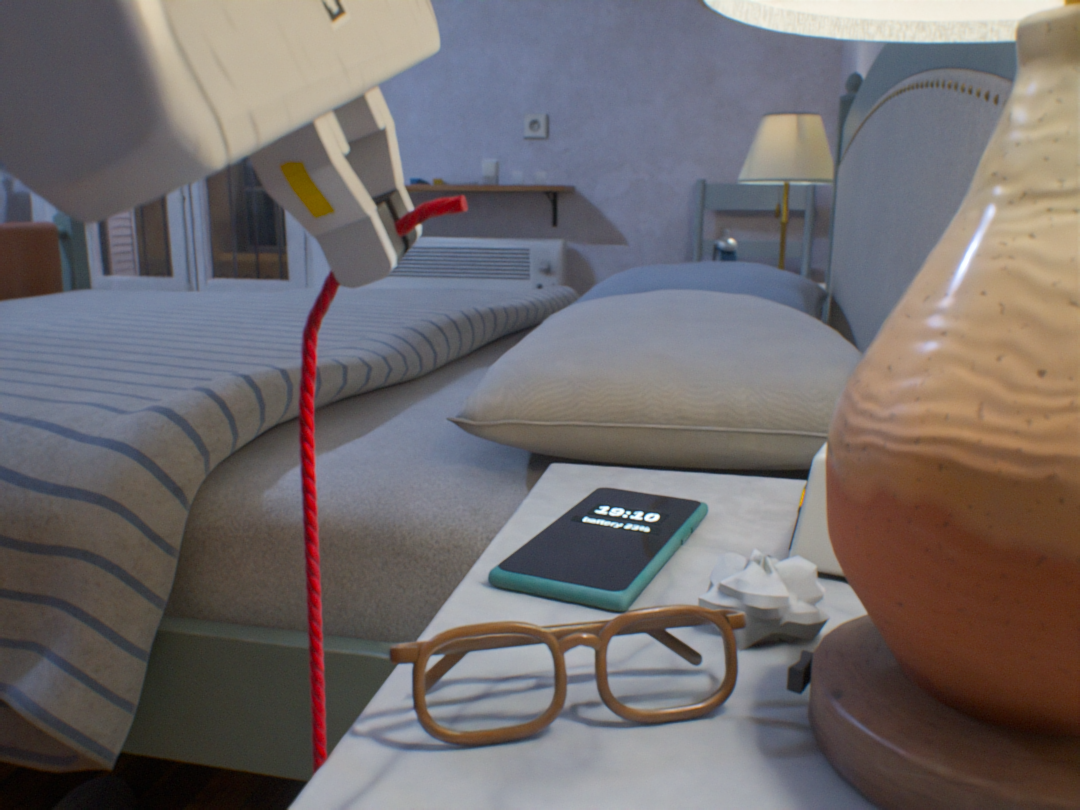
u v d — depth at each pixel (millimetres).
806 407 777
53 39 152
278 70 196
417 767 303
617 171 3065
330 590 825
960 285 262
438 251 3146
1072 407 234
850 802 286
